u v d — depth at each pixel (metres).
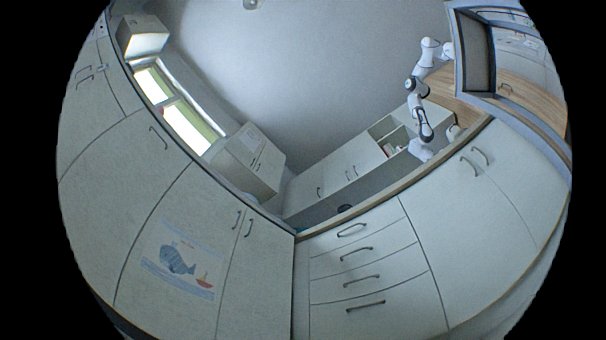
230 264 0.500
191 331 0.180
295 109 2.058
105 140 0.209
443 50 0.569
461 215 0.439
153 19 0.682
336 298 0.549
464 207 0.446
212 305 0.320
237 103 1.965
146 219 0.304
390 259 0.545
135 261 0.187
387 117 1.775
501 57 0.523
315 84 1.885
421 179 0.700
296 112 2.081
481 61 0.385
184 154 0.583
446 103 1.135
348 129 2.229
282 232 0.870
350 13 1.364
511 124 0.232
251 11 1.293
